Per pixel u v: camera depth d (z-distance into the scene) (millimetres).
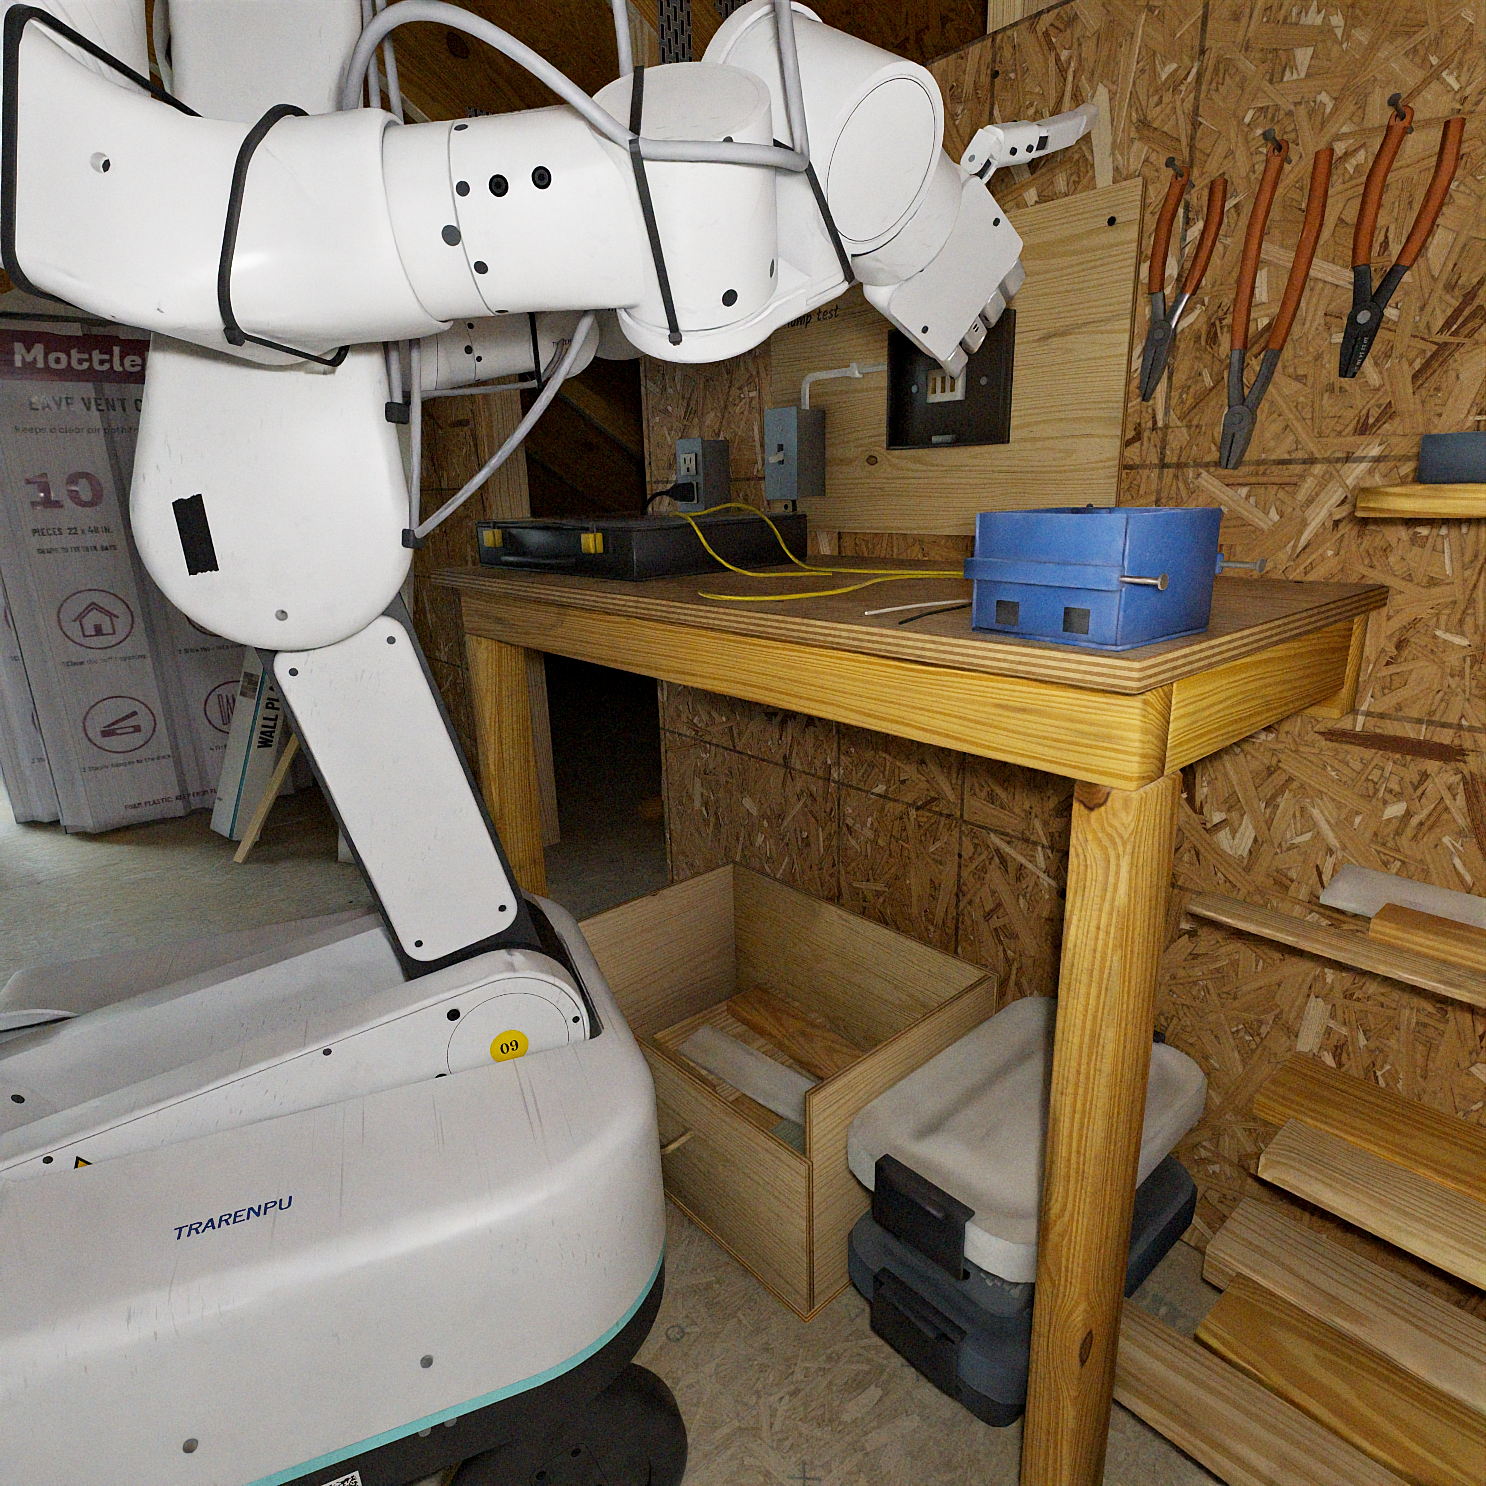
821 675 675
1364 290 670
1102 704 509
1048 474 906
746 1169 910
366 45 365
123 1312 501
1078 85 820
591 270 390
